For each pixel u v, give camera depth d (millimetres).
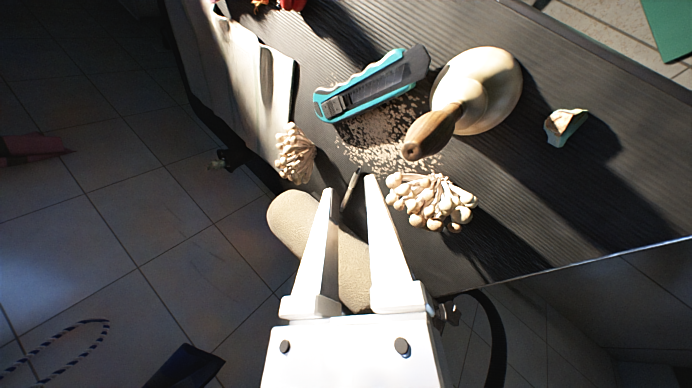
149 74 933
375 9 223
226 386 455
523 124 194
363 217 427
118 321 460
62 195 563
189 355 435
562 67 162
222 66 466
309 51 303
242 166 805
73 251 504
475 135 224
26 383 378
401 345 81
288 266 644
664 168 156
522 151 205
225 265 590
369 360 85
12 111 649
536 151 198
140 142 727
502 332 557
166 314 492
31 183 556
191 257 575
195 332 490
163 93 894
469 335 702
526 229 239
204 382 435
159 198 639
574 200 199
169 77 963
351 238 418
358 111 277
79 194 577
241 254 621
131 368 427
